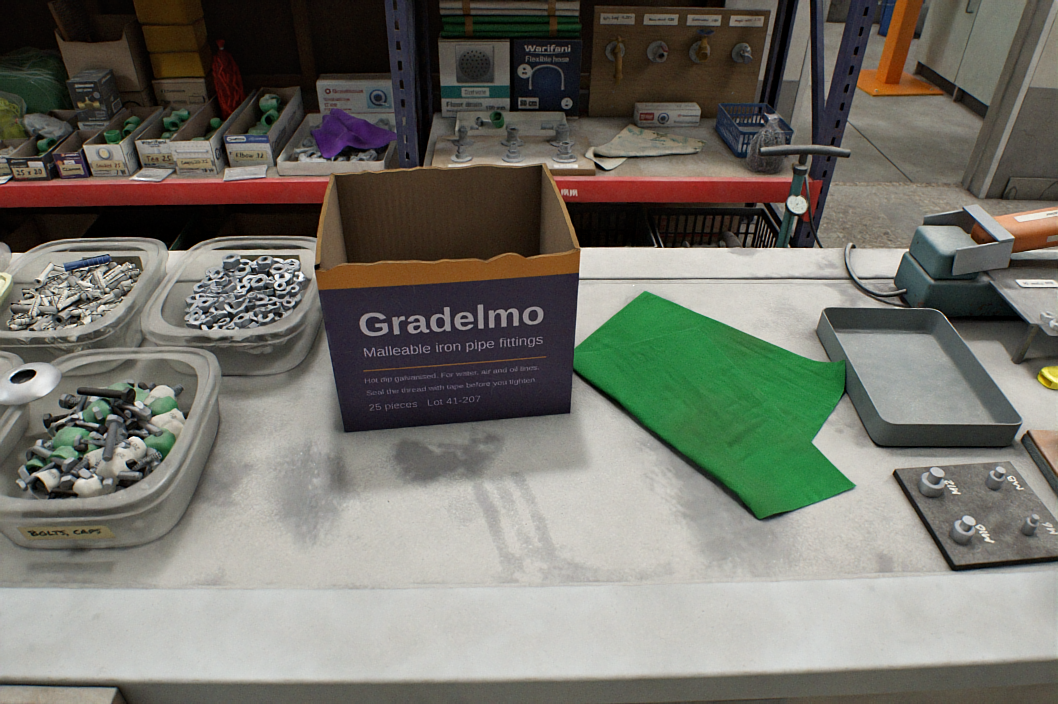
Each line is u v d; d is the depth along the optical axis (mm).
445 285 631
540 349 690
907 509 646
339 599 562
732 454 695
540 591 570
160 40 2249
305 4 2534
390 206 784
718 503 651
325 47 2652
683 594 569
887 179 3154
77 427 629
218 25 2592
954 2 3953
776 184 2117
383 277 618
